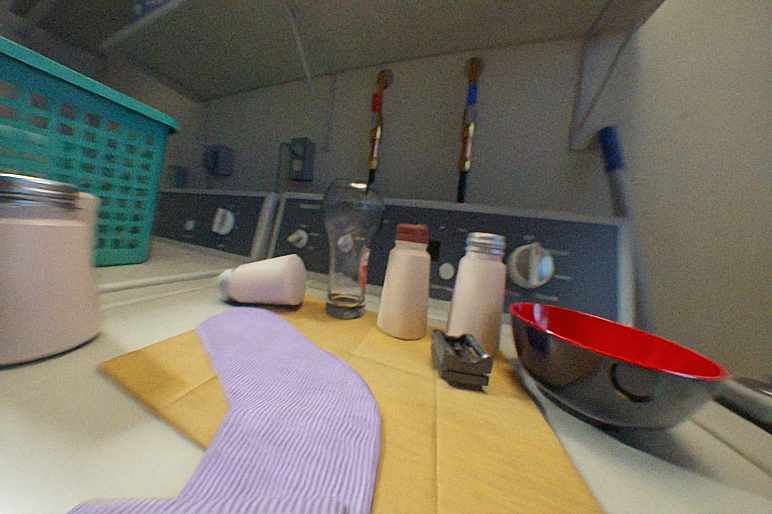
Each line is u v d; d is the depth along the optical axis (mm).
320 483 78
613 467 103
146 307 212
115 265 341
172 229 625
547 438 113
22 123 232
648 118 372
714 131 340
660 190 372
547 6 359
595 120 402
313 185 656
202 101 831
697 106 346
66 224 129
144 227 366
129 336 161
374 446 96
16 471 72
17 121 228
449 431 112
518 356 165
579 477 93
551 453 104
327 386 132
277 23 465
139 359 133
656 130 369
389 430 109
